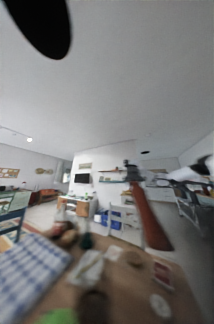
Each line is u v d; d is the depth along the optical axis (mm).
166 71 851
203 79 915
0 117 1509
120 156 2288
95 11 550
